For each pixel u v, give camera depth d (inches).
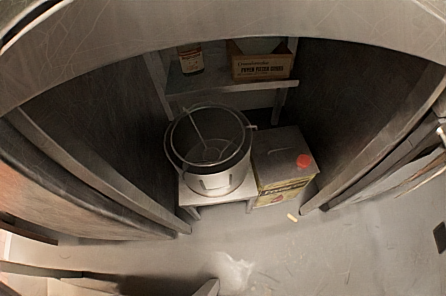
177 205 35.02
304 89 29.21
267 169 24.20
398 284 18.49
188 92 23.36
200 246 30.08
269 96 39.43
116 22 2.22
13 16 2.05
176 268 27.79
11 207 11.56
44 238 25.51
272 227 31.02
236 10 2.40
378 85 12.87
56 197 8.54
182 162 26.57
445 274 13.74
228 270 27.20
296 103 33.68
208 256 28.92
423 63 7.10
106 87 15.19
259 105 41.57
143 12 2.20
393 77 10.71
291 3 2.29
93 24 2.12
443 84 4.98
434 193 26.98
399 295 16.92
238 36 2.83
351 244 26.51
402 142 11.73
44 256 26.89
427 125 8.28
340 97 19.71
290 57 20.75
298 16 2.49
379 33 2.56
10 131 5.05
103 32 2.29
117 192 11.02
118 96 17.63
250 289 24.84
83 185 10.74
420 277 17.04
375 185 16.96
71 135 7.20
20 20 2.37
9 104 2.66
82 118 11.48
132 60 21.54
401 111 8.71
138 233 20.82
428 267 17.41
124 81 19.17
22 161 5.75
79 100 11.14
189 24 2.53
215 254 29.07
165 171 31.66
